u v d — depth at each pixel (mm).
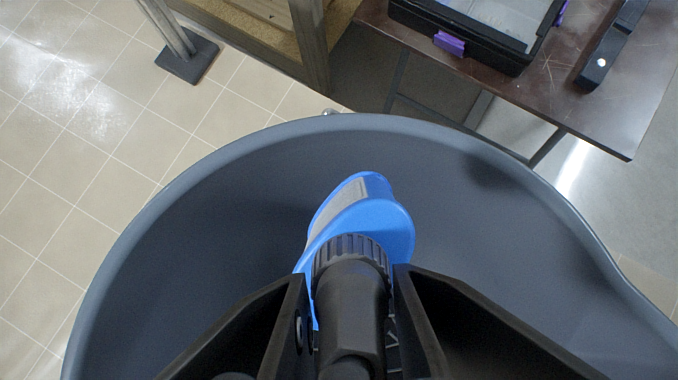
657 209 1420
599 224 1414
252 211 331
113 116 563
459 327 80
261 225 363
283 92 564
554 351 64
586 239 241
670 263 1382
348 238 103
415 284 87
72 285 517
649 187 1436
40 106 569
